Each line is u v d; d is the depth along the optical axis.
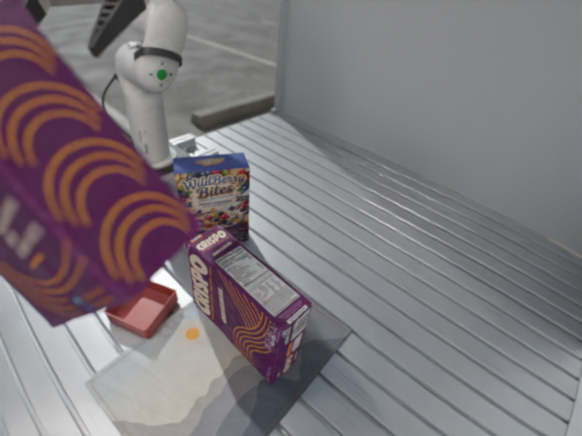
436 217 0.878
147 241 0.158
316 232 0.792
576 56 0.636
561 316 0.643
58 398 0.447
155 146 0.853
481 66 0.791
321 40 1.073
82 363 0.495
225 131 1.166
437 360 0.556
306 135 1.196
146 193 0.166
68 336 0.539
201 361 0.521
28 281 0.180
